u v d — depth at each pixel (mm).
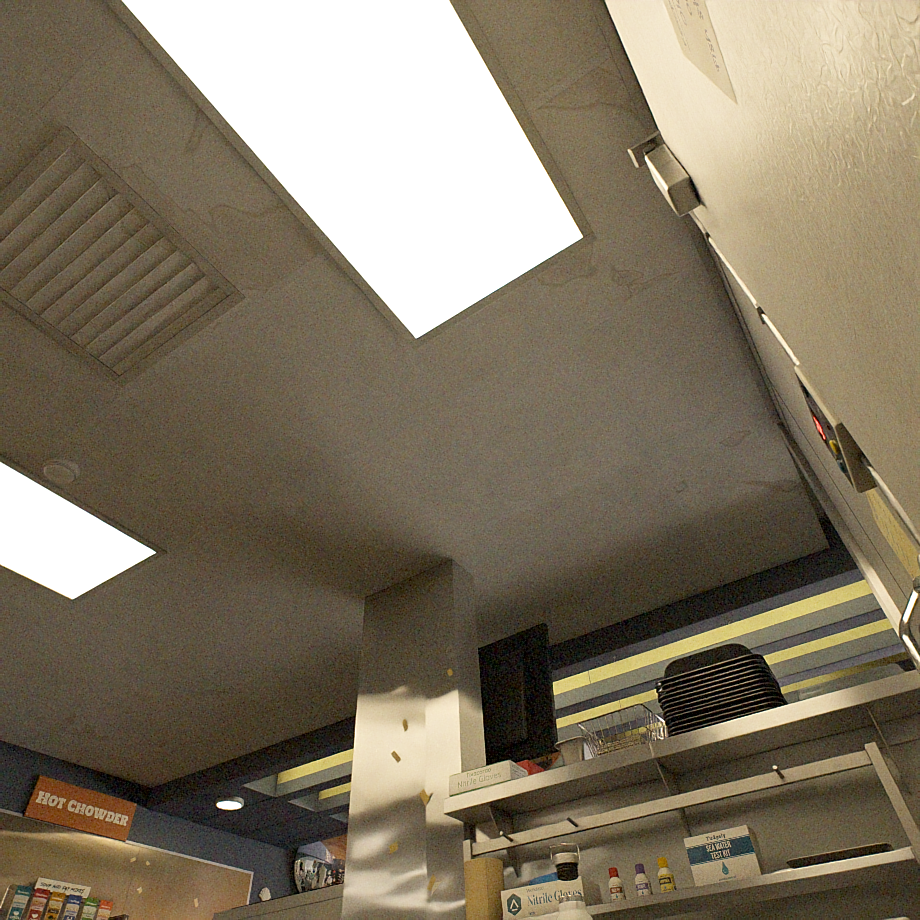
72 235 1638
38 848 3644
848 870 1243
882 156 314
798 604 3038
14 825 3595
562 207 1626
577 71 1423
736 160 636
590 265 1754
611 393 2075
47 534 2437
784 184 510
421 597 2630
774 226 618
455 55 1382
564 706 3412
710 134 698
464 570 2708
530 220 1647
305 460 2232
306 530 2498
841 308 528
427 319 1841
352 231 1648
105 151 1500
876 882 1384
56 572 2605
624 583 2842
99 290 1748
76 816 3860
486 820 1948
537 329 1892
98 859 3877
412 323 1848
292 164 1527
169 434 2123
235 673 3274
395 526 2503
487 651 2677
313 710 3608
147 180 1550
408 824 2058
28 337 1843
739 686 1842
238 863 4631
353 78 1405
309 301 1797
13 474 2208
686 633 2914
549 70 1419
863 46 279
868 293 440
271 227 1644
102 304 1778
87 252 1671
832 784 1528
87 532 2438
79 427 2087
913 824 1324
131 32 1339
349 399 2049
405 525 2501
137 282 1734
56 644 3011
